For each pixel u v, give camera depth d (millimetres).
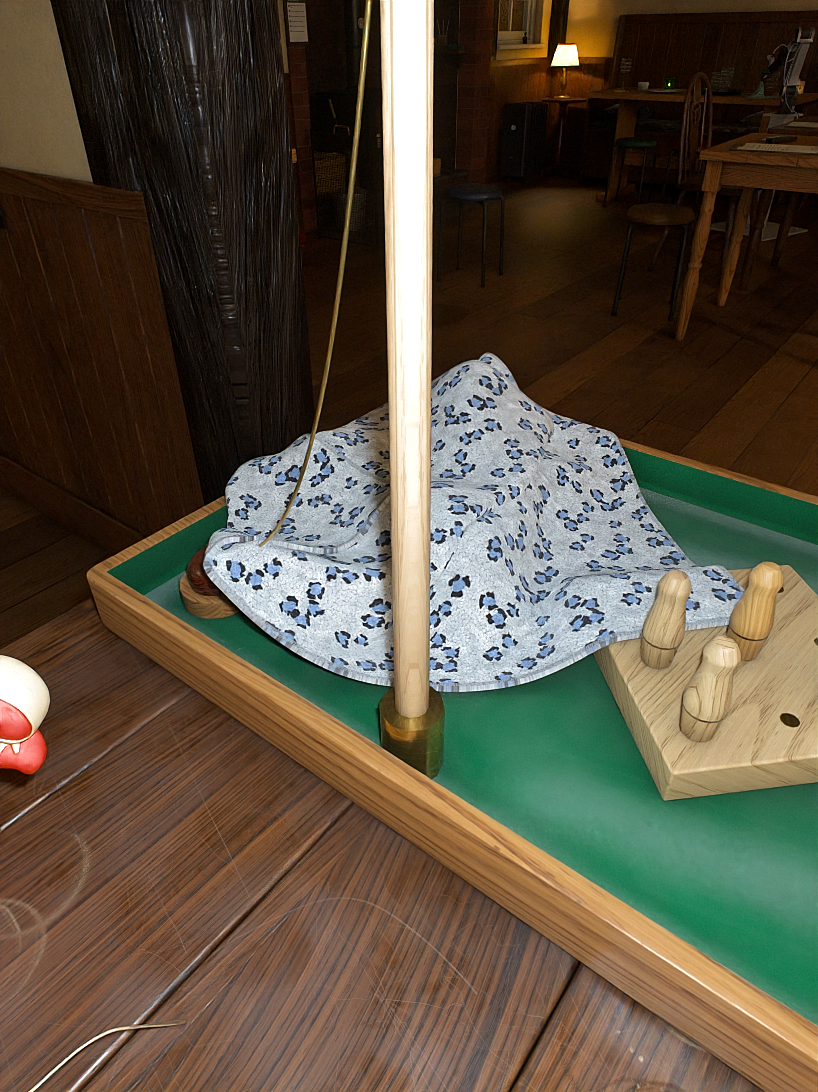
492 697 507
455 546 552
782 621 528
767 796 440
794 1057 304
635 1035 352
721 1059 338
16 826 448
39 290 1491
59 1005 365
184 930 395
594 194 5974
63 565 1862
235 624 572
